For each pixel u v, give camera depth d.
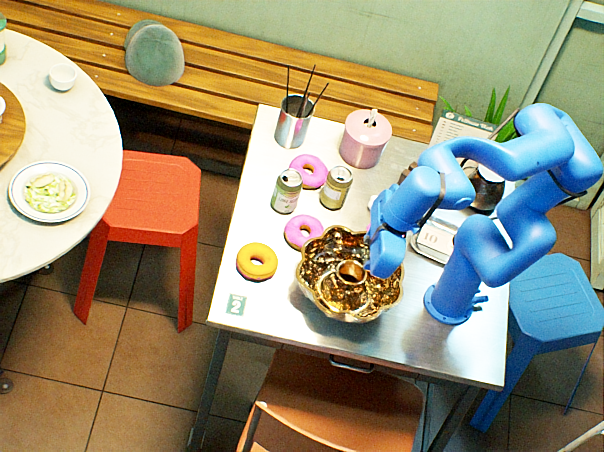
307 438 2.700
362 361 3.033
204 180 4.126
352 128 3.208
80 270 3.817
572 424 3.848
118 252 3.885
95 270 3.535
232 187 4.133
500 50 3.837
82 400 3.557
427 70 3.943
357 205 3.209
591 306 3.559
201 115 3.710
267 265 2.990
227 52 3.882
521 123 2.636
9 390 3.524
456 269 2.912
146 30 3.711
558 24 3.727
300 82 3.852
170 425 3.567
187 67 3.793
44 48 3.312
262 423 2.767
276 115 3.339
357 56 3.935
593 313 3.545
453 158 2.533
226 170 4.171
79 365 3.622
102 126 3.193
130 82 3.709
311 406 3.179
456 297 2.977
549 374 3.943
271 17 3.855
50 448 3.450
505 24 3.754
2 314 3.671
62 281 3.781
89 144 3.149
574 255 4.260
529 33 3.769
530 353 3.491
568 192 2.729
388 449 3.150
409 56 3.906
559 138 2.590
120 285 3.814
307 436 2.692
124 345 3.692
